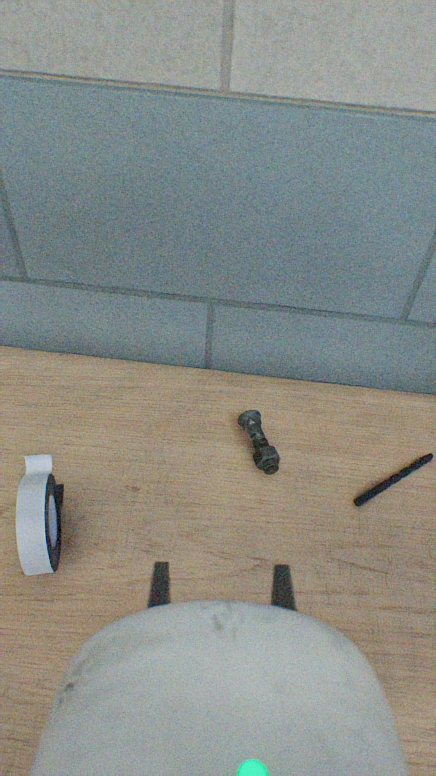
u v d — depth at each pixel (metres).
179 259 0.520
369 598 0.447
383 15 0.361
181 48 0.388
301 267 0.513
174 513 0.491
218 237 0.498
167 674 0.099
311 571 0.460
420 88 0.391
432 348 0.569
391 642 0.423
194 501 0.501
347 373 0.609
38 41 0.394
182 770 0.083
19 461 0.520
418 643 0.424
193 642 0.105
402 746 0.374
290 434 0.564
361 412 0.592
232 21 0.372
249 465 0.533
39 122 0.437
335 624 0.430
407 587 0.455
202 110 0.418
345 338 0.571
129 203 0.482
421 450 0.560
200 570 0.455
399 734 0.379
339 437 0.565
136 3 0.370
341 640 0.116
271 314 0.558
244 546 0.472
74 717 0.099
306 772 0.084
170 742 0.087
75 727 0.096
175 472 0.522
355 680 0.106
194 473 0.523
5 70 0.411
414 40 0.370
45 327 0.604
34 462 0.446
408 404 0.604
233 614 0.112
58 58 0.401
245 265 0.517
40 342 0.622
